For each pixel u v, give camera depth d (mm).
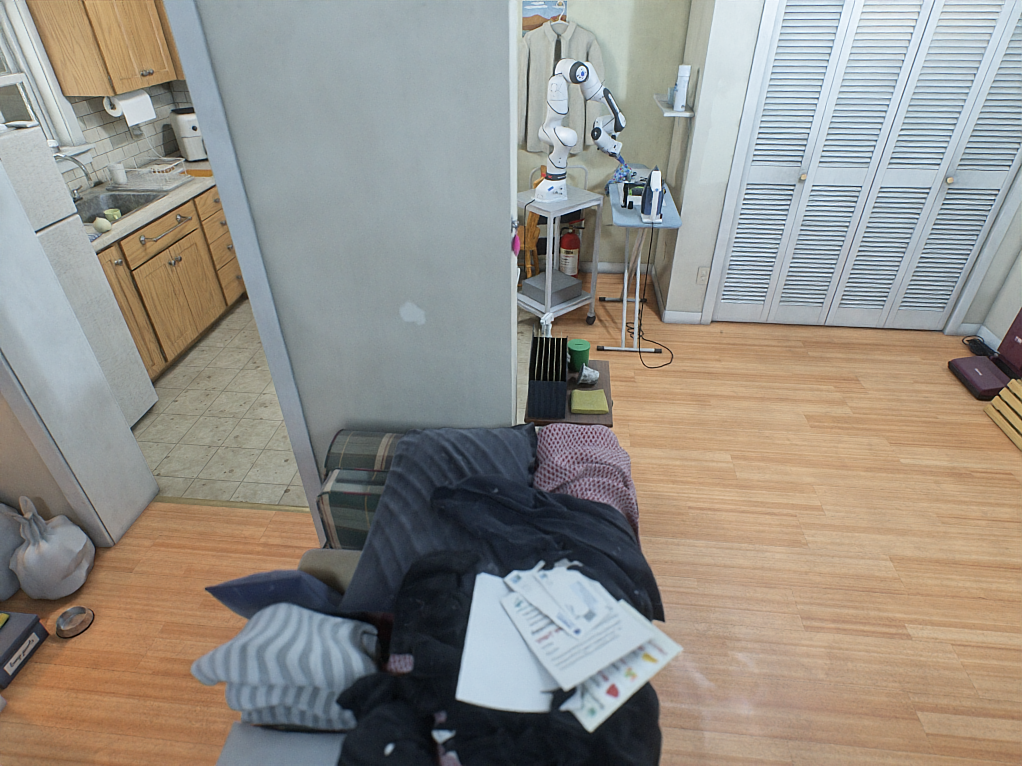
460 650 1230
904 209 3442
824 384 3362
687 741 1802
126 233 3002
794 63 3080
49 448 2122
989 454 2866
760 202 3495
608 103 3241
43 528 2170
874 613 2159
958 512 2560
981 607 2176
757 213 3532
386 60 1395
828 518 2536
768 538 2448
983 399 3235
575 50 3745
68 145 3411
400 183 1560
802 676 1967
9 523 2206
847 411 3154
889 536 2453
